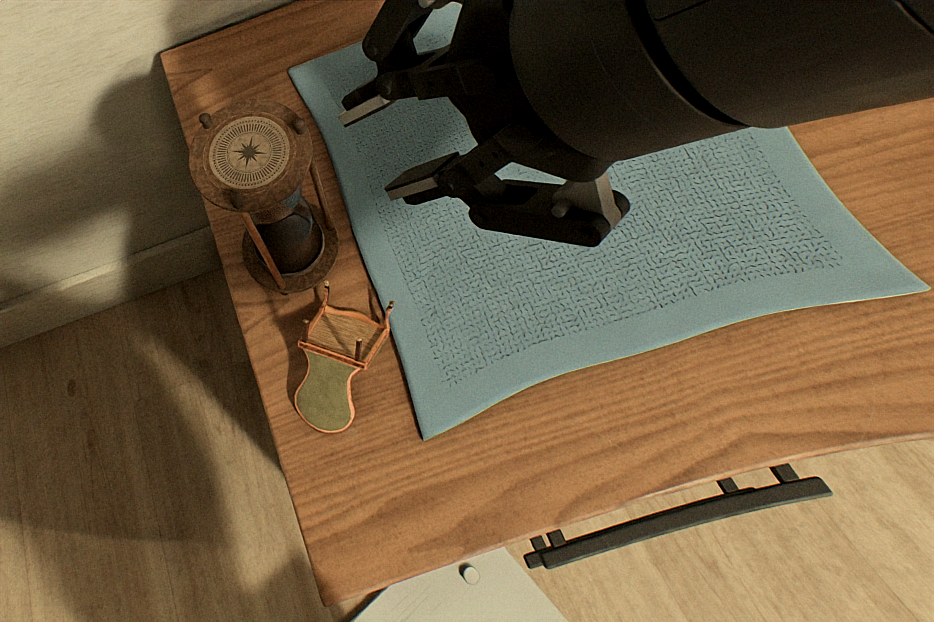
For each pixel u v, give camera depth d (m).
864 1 0.175
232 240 0.586
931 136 0.521
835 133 0.532
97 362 1.109
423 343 0.516
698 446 0.462
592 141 0.252
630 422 0.474
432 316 0.524
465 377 0.501
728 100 0.211
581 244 0.304
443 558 0.461
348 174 0.586
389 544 0.470
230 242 0.585
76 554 0.994
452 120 0.591
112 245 1.009
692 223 0.518
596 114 0.242
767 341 0.480
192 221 1.018
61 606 0.970
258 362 0.538
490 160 0.310
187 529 0.980
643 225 0.524
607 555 0.879
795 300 0.483
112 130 0.794
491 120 0.307
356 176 0.584
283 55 0.657
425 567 0.461
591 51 0.232
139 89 0.750
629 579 0.866
